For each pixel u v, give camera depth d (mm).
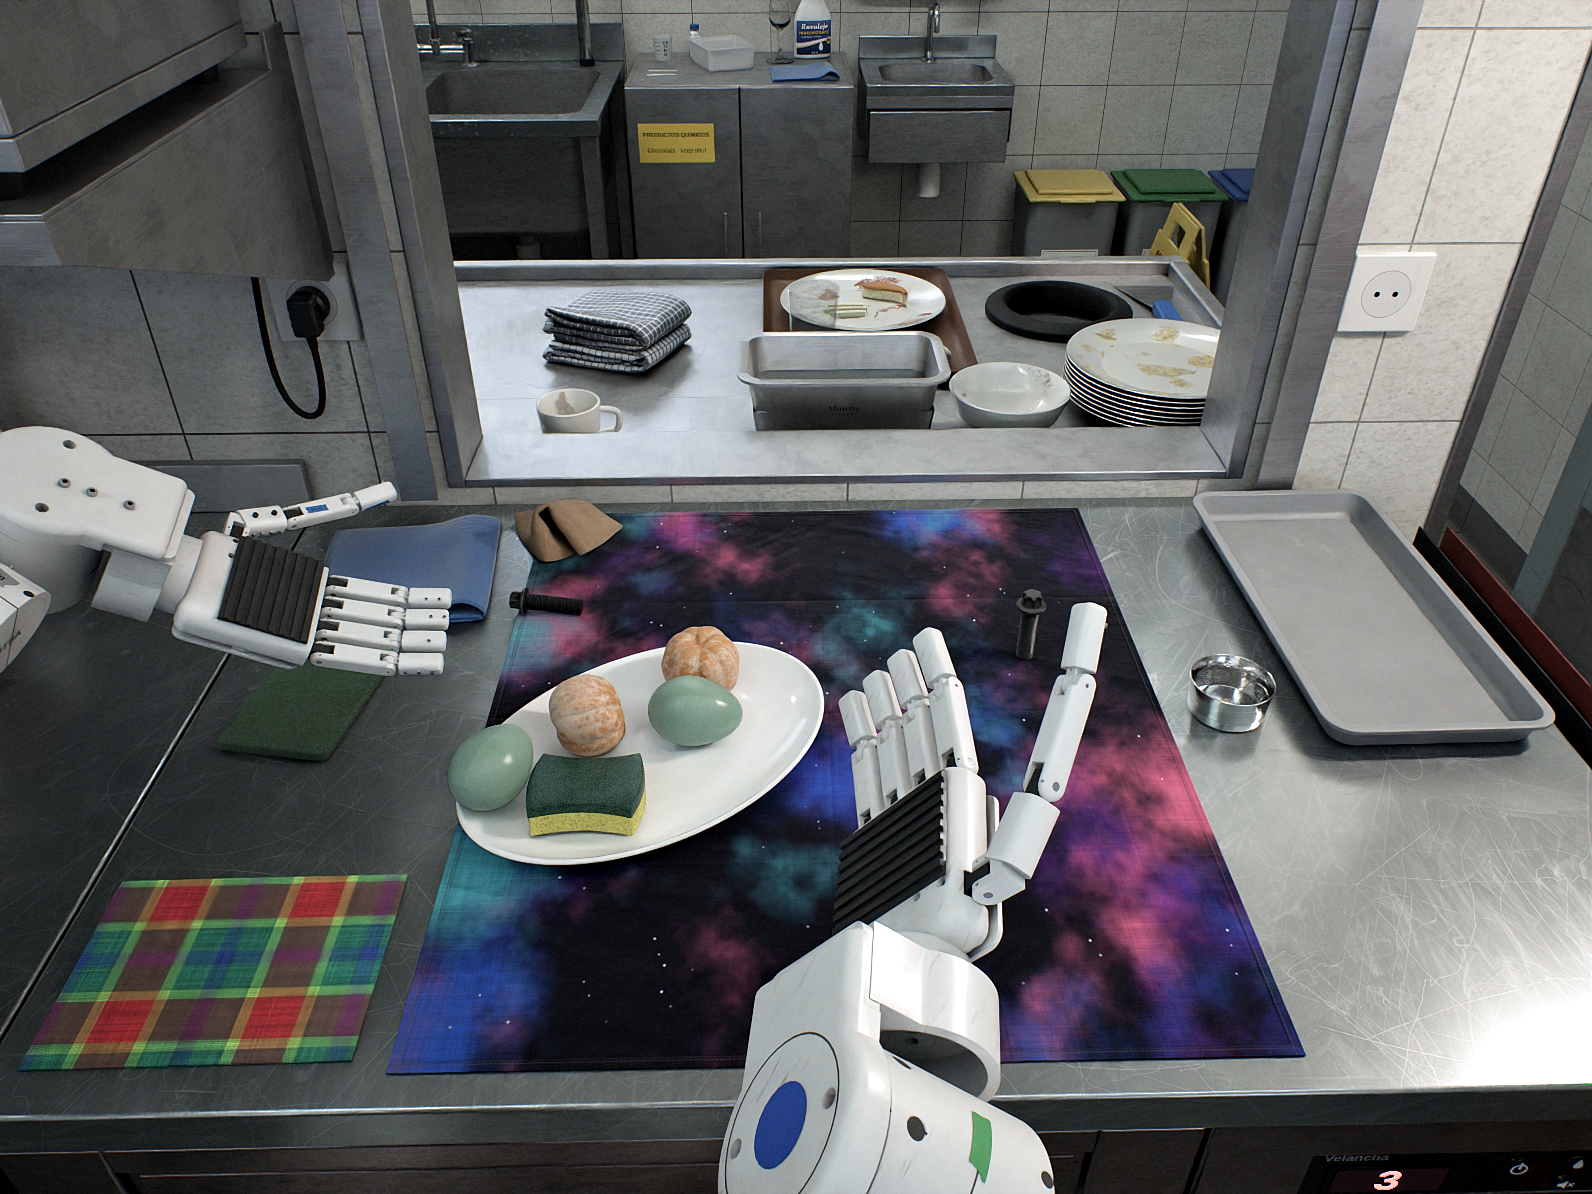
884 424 1519
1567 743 1034
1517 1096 772
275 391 1284
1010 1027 801
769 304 1923
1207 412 1423
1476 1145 811
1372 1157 824
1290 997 823
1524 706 1047
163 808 970
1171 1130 793
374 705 1075
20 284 1211
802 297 1923
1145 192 3482
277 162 1067
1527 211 1203
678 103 3143
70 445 742
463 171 3036
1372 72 1094
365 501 903
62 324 1236
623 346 1697
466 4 3420
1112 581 1237
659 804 960
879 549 1283
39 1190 803
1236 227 3531
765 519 1334
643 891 897
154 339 1247
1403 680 1098
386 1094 763
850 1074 401
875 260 2037
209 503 1342
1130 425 1548
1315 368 1261
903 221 3803
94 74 797
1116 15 3475
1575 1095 772
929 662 594
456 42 3447
